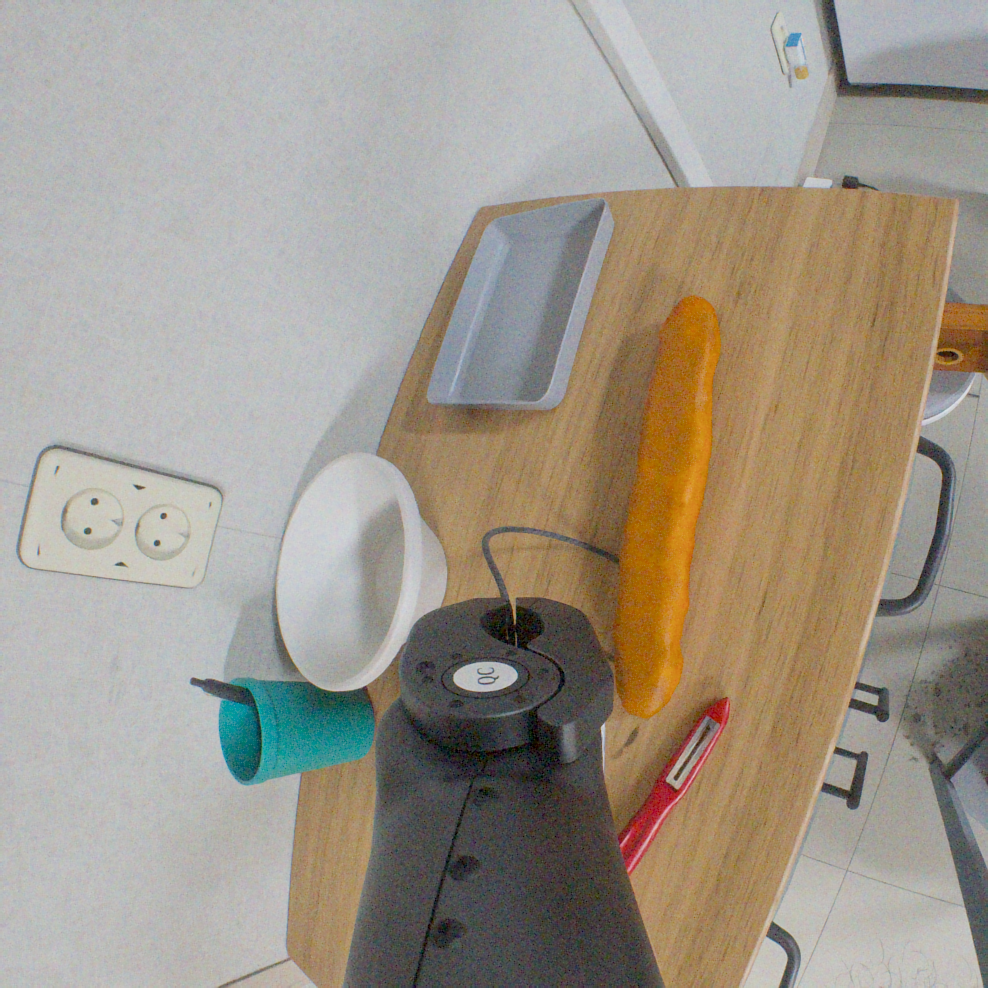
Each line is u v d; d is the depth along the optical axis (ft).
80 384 0.655
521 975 0.216
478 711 0.407
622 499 1.067
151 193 0.660
